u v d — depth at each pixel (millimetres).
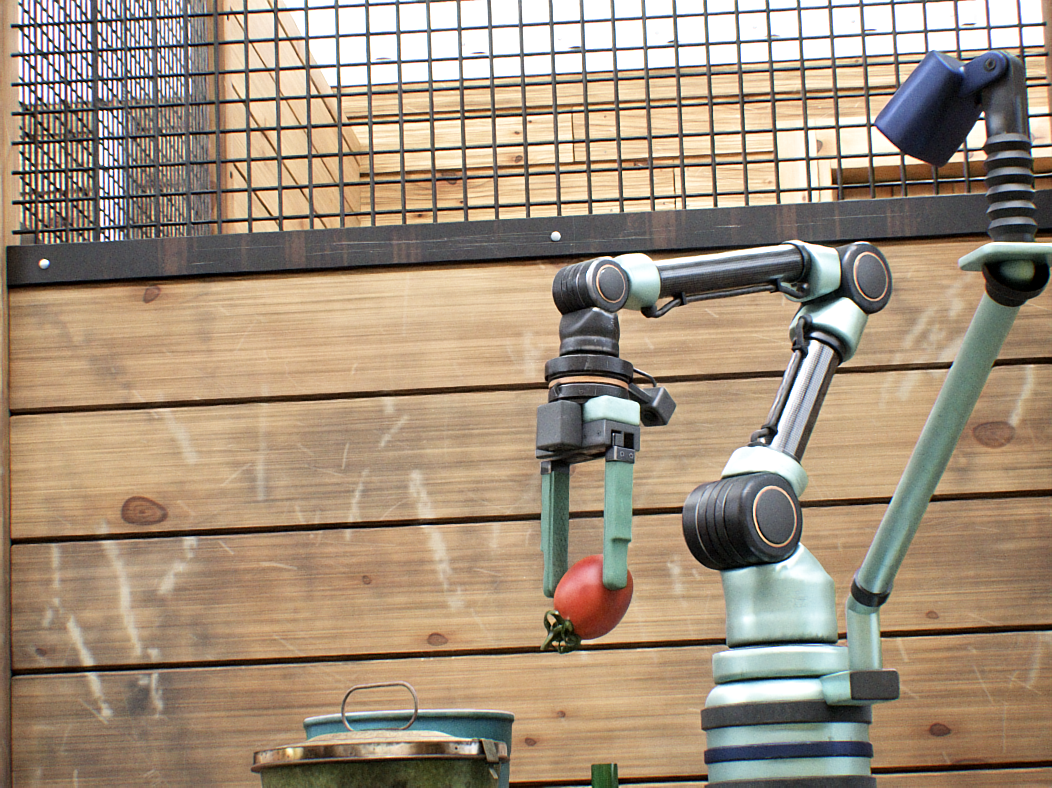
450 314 2907
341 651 2857
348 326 2913
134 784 2850
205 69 4842
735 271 2365
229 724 2852
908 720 2800
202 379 2915
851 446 2851
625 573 2193
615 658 2833
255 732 2849
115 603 2883
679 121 2938
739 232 2891
